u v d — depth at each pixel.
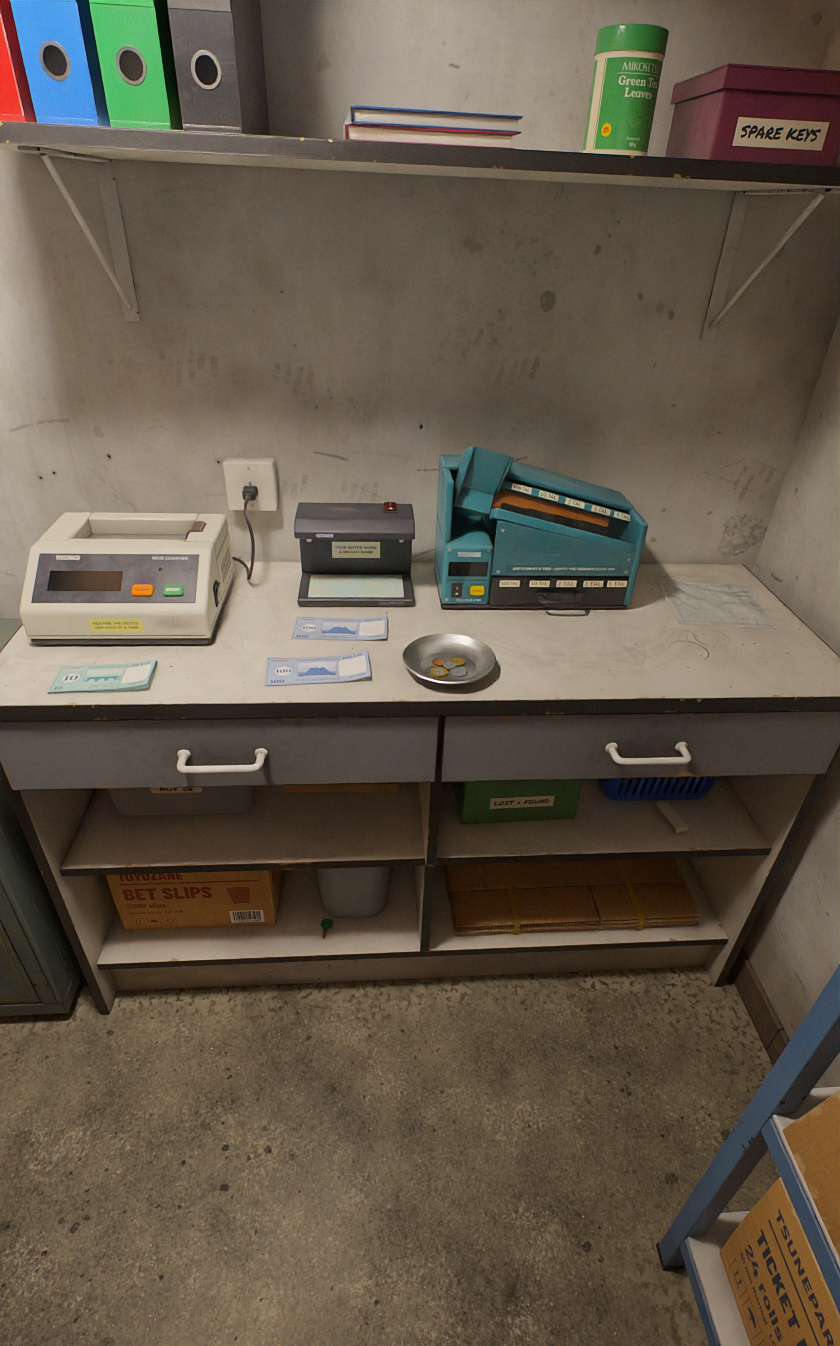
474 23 0.926
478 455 1.077
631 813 1.338
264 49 0.925
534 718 1.013
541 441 1.250
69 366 1.126
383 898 1.426
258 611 1.169
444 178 1.020
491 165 0.764
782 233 1.091
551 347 1.162
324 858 1.217
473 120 0.762
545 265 1.093
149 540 1.086
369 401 1.190
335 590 1.206
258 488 1.229
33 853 1.121
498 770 1.067
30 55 0.699
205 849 1.223
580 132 1.000
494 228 1.060
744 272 1.118
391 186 1.020
